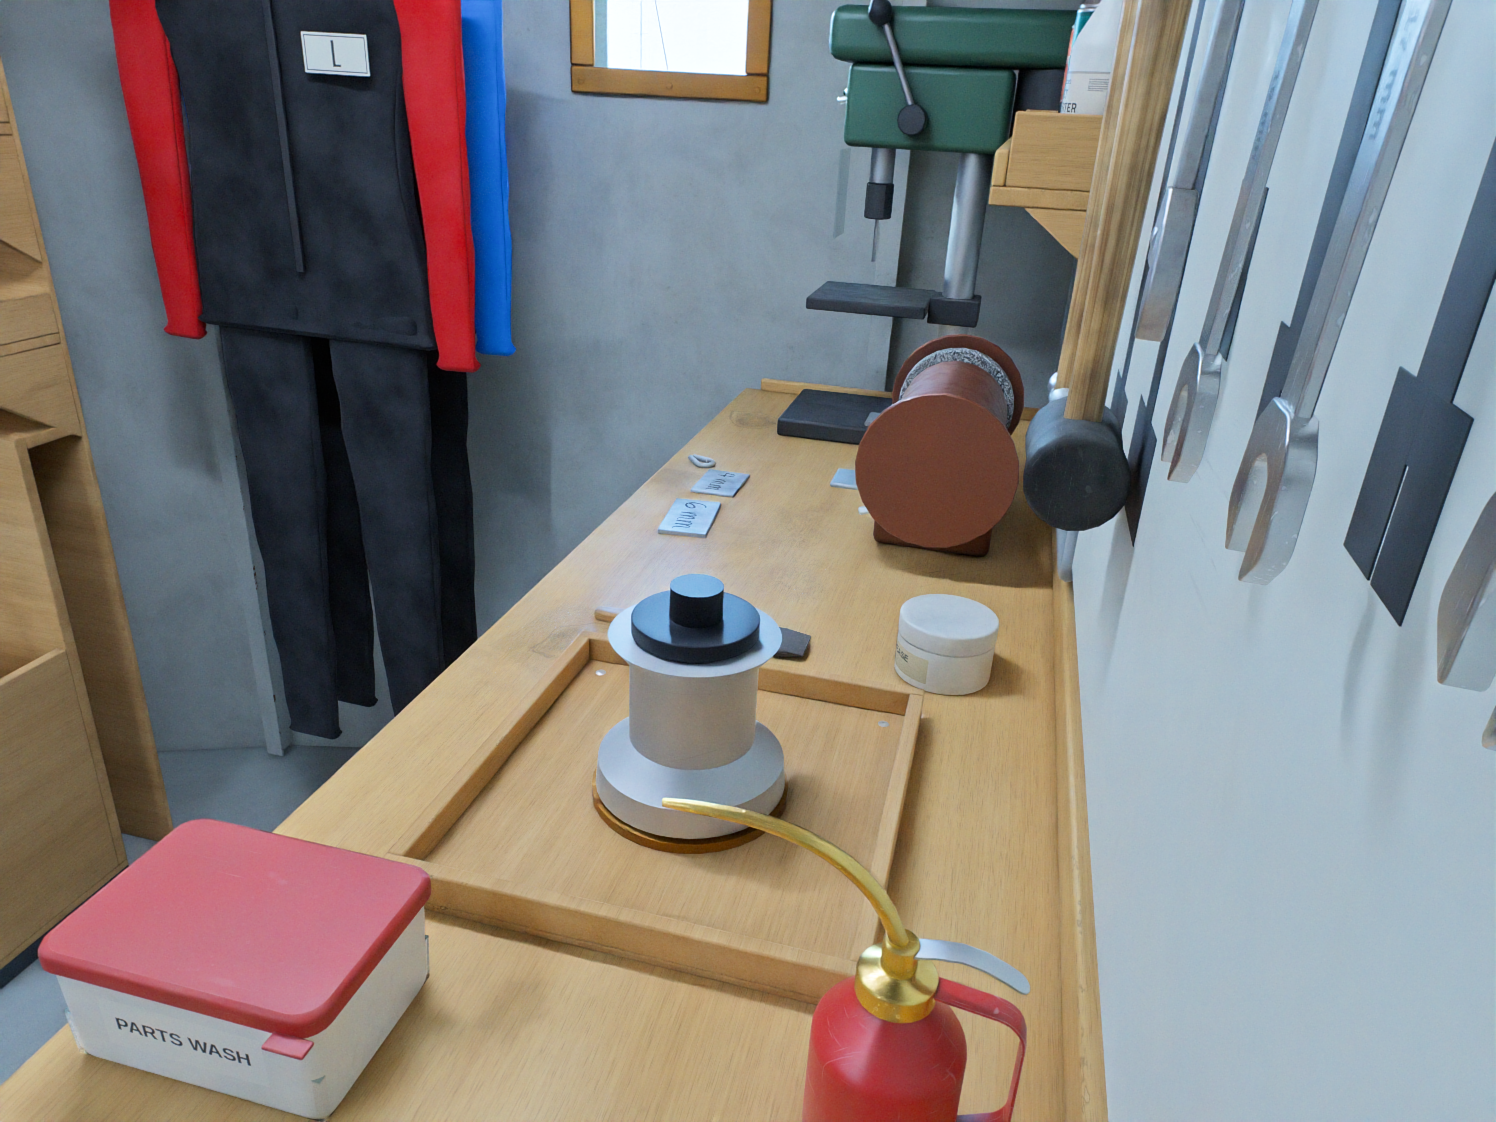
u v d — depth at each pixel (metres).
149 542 2.127
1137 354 0.736
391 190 1.513
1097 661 0.697
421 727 0.870
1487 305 0.206
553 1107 0.554
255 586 2.136
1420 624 0.213
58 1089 0.553
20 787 1.692
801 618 1.082
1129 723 0.537
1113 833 0.536
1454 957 0.181
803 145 1.847
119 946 0.539
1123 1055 0.434
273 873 0.592
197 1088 0.556
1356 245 0.211
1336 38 0.347
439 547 1.883
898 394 1.425
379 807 0.773
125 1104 0.546
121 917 0.557
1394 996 0.201
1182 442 0.338
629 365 2.008
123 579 2.151
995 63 1.413
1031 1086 0.579
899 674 0.980
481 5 1.495
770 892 0.700
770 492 1.421
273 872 0.592
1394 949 0.204
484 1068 0.574
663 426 2.058
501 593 2.208
